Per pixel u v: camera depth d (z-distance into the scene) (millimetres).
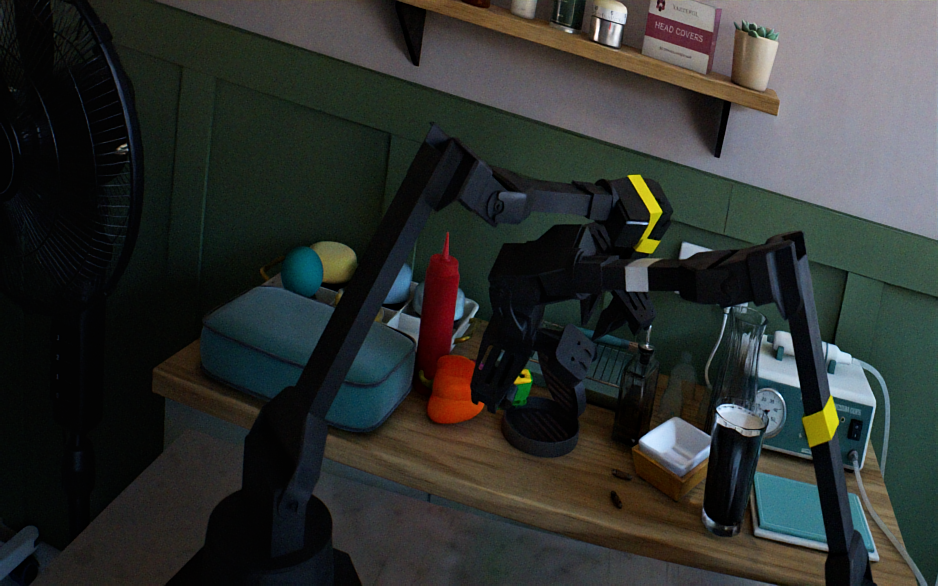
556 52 1488
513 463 1112
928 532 1608
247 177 1496
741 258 789
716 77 1405
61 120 1060
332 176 1501
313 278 1273
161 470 851
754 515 1153
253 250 1512
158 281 1513
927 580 1620
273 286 1194
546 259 882
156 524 777
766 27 1494
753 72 1371
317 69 1469
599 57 1335
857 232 1528
